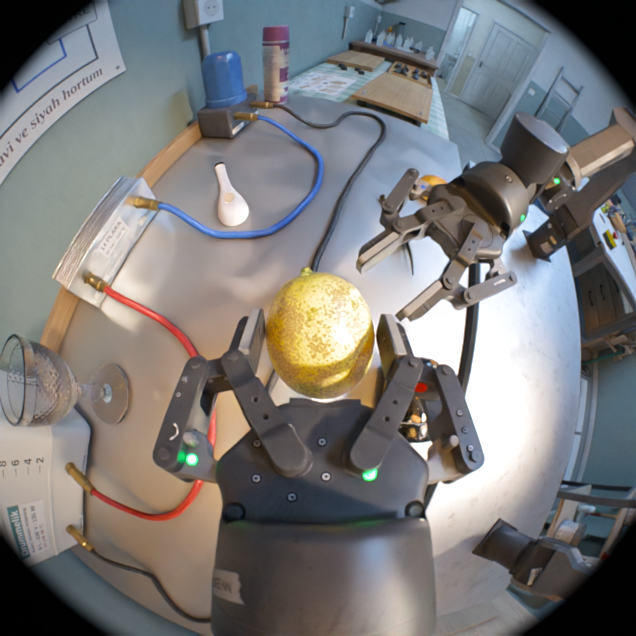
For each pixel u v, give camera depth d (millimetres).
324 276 150
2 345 133
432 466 78
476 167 153
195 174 364
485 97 2327
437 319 304
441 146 462
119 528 167
